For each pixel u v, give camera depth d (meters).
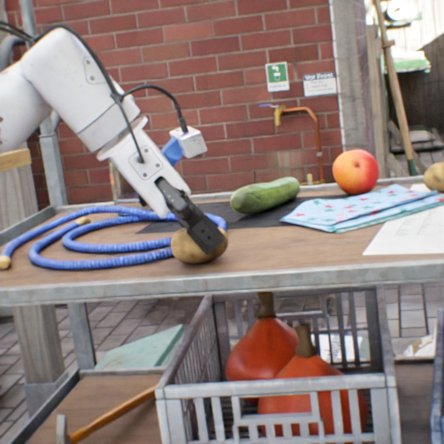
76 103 0.931
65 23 4.139
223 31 3.998
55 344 2.699
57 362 2.704
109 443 1.287
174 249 1.011
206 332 1.353
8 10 4.178
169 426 1.053
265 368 1.253
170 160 0.990
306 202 1.225
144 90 4.140
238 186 4.157
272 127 4.059
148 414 1.373
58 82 0.923
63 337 3.525
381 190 1.288
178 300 3.848
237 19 3.973
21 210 2.555
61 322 3.725
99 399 1.458
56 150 1.514
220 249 1.016
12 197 2.551
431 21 8.099
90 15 4.104
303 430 1.036
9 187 2.545
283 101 4.021
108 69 4.147
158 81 4.113
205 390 1.034
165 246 1.136
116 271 1.041
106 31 4.108
